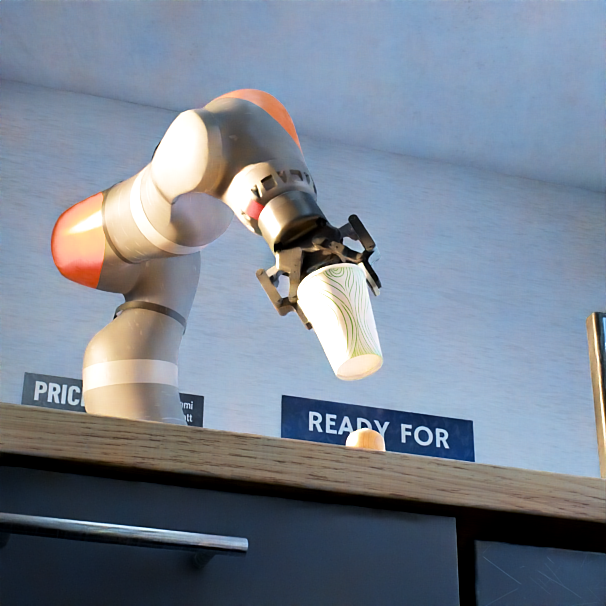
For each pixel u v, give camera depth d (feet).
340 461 3.225
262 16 11.121
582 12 11.067
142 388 6.579
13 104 11.764
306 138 12.568
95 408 6.616
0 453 2.995
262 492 3.201
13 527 2.817
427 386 11.801
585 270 12.896
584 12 11.067
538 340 12.374
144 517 3.059
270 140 5.689
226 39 11.377
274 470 3.163
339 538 3.181
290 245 5.508
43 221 11.357
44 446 3.018
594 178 13.179
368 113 12.272
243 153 5.656
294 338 11.604
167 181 5.847
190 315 11.395
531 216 12.981
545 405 12.089
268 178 5.589
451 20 11.158
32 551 2.948
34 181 11.497
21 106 11.780
